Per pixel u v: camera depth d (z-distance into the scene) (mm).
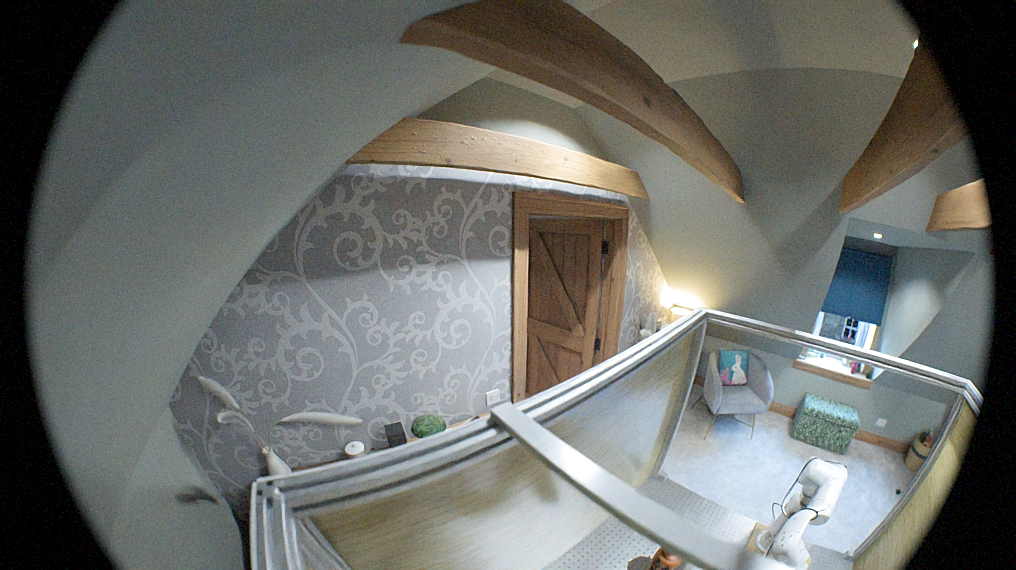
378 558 313
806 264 1206
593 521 822
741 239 1510
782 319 1773
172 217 127
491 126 1204
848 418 1193
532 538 580
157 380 285
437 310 1225
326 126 331
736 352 2274
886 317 1102
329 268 924
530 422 364
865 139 420
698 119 656
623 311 2165
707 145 722
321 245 891
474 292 1322
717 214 1498
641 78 441
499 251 1364
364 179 938
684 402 981
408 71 368
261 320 786
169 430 459
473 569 469
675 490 982
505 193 1322
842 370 1532
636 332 2384
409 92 520
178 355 402
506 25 259
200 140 103
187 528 279
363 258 997
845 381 1461
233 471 693
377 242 1019
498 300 1413
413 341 1180
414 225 1095
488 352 1434
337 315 969
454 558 421
